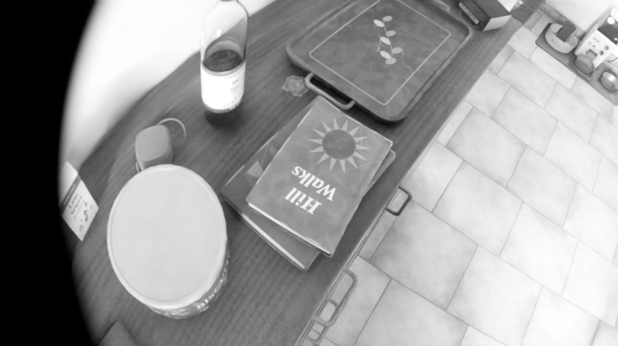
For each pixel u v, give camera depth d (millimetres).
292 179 492
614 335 1799
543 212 1960
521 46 2585
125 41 336
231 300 411
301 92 616
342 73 675
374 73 712
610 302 1889
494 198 1854
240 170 473
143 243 313
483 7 924
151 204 339
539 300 1699
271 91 585
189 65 512
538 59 2605
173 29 440
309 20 697
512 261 1732
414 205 1628
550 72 2596
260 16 638
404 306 1396
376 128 661
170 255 331
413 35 816
